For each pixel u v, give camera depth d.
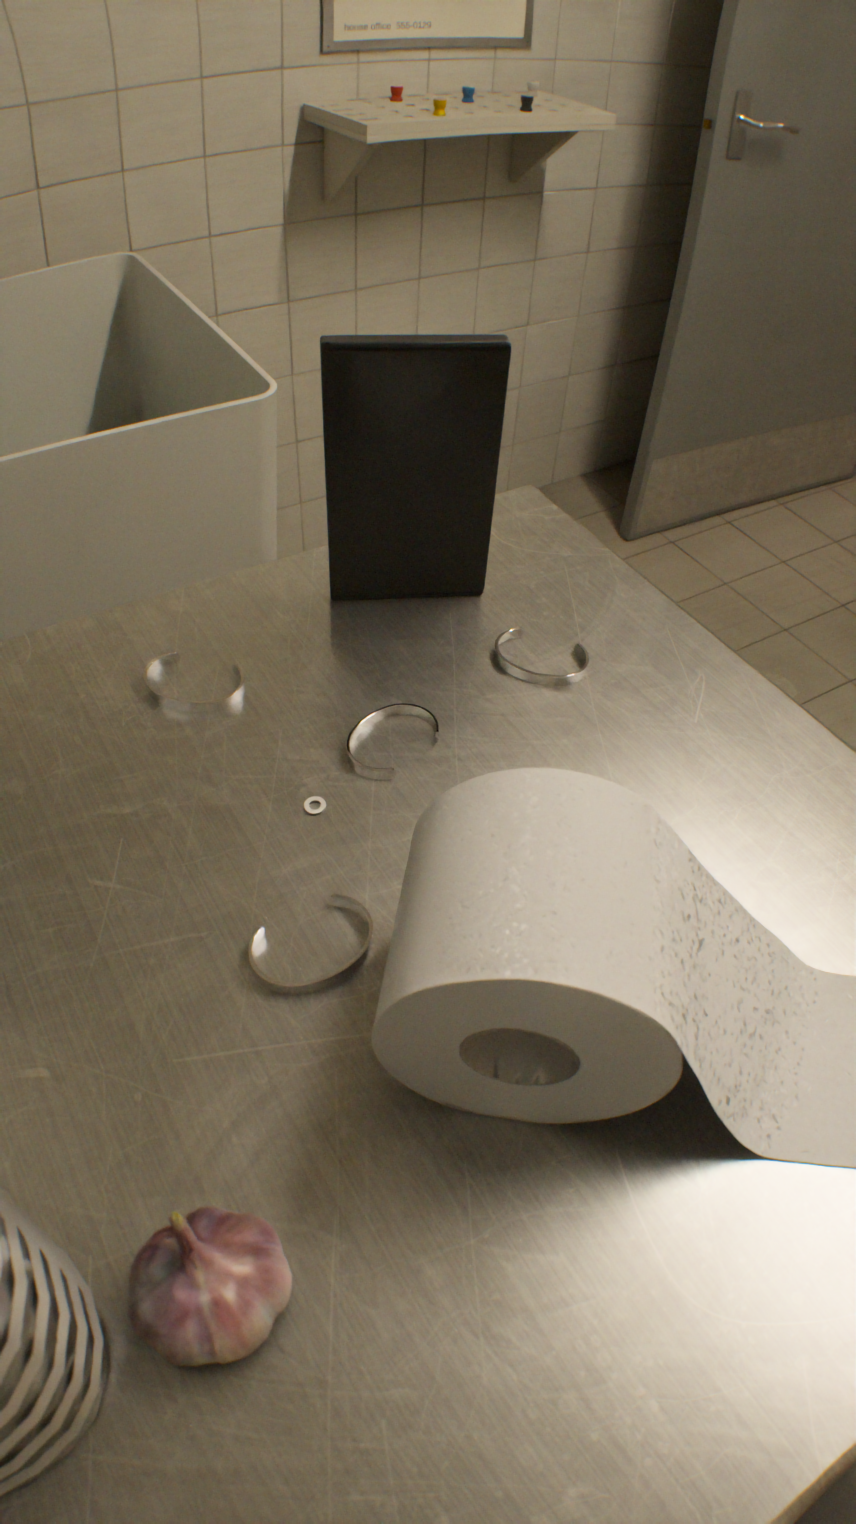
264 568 0.638
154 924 0.443
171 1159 0.370
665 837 0.372
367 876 0.467
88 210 1.511
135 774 0.506
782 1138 0.384
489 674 0.575
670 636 0.607
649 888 0.343
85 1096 0.385
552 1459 0.300
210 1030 0.408
